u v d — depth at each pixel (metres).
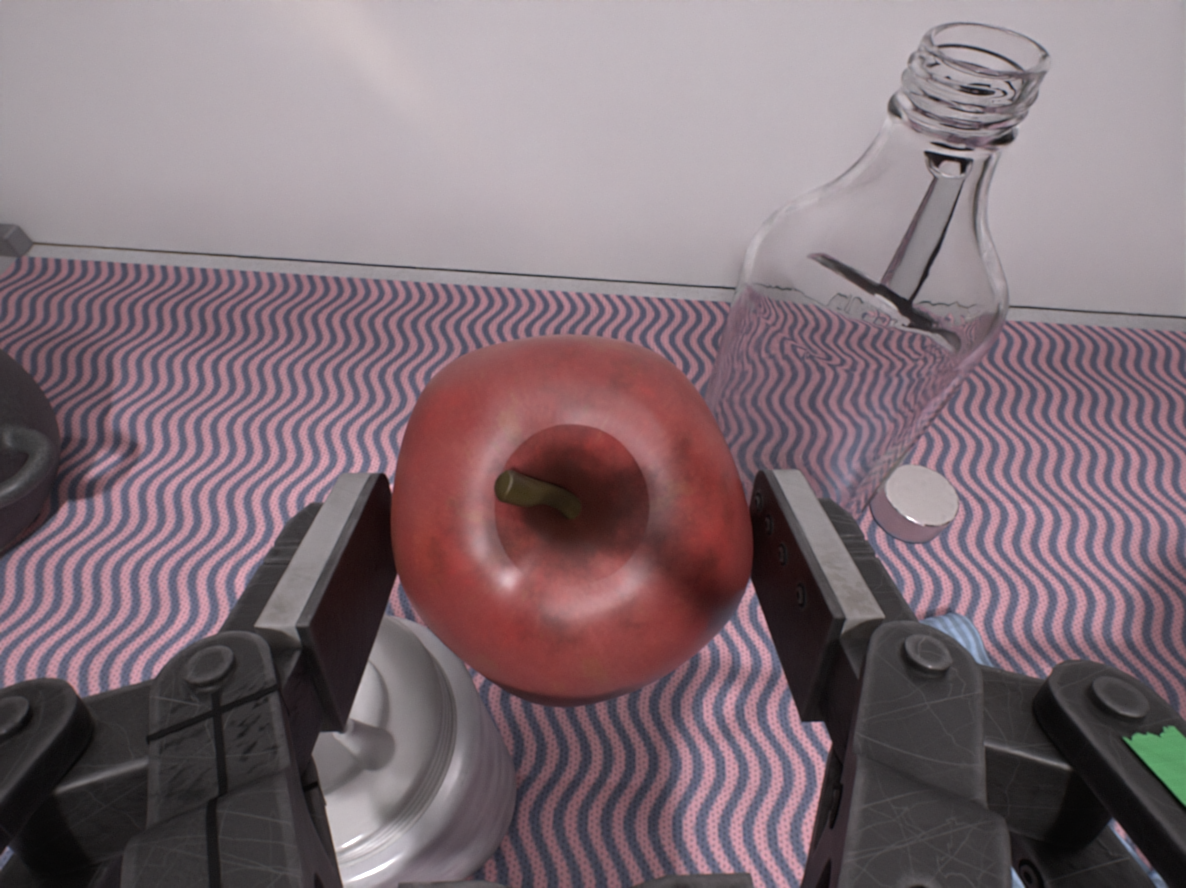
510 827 0.257
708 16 0.317
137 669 0.290
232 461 0.358
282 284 0.447
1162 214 0.388
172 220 0.443
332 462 0.360
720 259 0.439
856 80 0.337
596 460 0.095
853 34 0.319
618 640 0.090
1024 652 0.305
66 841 0.066
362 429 0.374
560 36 0.329
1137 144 0.355
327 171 0.403
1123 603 0.322
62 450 0.360
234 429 0.372
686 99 0.351
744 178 0.388
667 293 0.454
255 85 0.361
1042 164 0.368
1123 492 0.362
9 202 0.440
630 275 0.456
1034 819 0.071
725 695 0.290
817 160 0.375
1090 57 0.320
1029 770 0.068
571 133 0.372
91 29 0.342
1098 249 0.412
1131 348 0.431
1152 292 0.437
